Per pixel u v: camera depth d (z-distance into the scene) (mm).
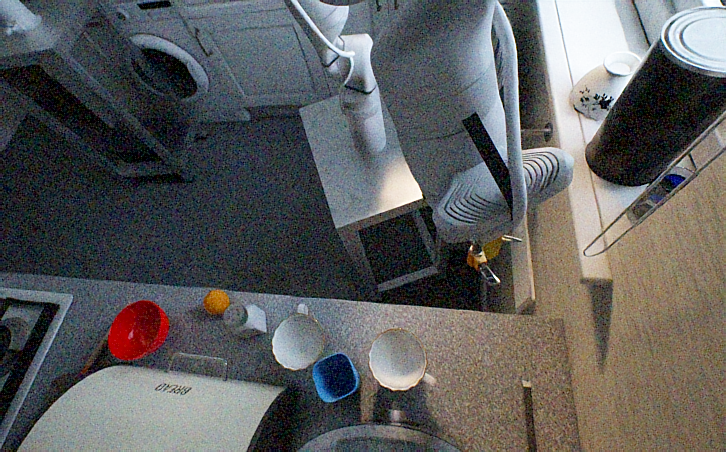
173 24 1711
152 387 590
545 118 751
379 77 206
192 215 2029
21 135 2689
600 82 534
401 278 1492
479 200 216
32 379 738
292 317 633
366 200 926
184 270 1867
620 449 425
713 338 292
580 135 556
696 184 316
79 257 2036
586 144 547
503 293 1120
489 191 217
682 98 369
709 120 388
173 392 574
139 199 2162
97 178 2316
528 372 587
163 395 570
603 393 470
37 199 2326
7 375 752
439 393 596
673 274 342
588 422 511
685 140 416
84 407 555
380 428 429
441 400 591
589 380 511
